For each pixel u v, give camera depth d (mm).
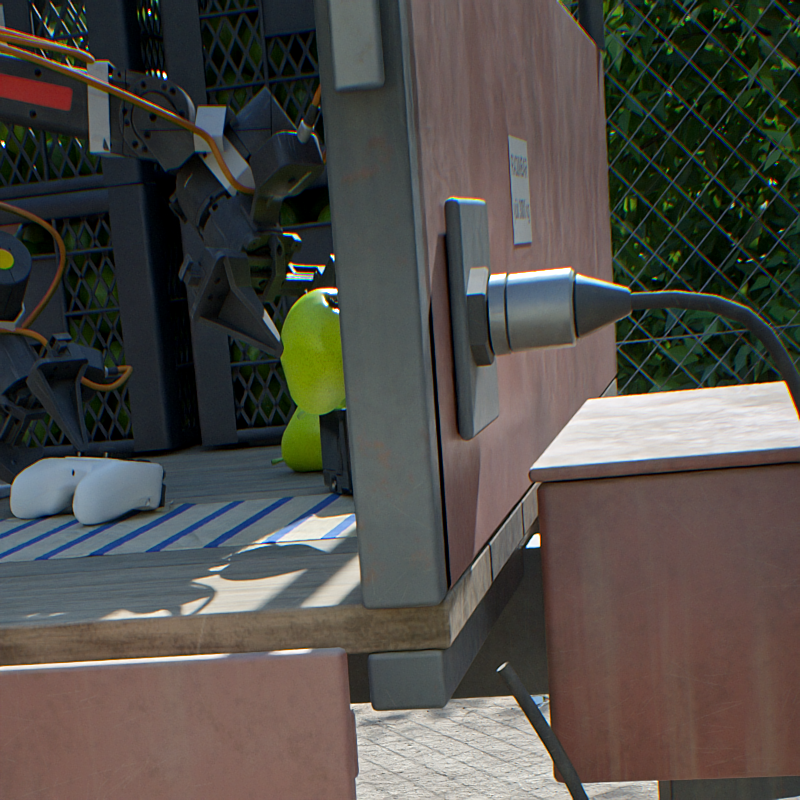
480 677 1596
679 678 1280
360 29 1018
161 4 2135
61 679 1124
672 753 1294
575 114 2150
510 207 1510
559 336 1174
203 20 2135
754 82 6736
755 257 6744
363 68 1023
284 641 1167
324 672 1082
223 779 1110
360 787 3548
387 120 1047
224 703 1101
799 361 6254
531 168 1673
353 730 1105
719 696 1276
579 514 1269
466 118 1279
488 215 1376
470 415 1182
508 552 1430
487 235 1278
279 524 1537
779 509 1236
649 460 1245
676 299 1163
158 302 2233
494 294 1174
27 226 2725
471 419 1183
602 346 2454
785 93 6627
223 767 1108
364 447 1097
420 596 1110
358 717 4101
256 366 2221
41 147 2213
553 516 1273
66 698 1125
